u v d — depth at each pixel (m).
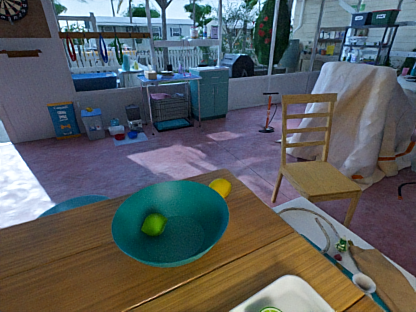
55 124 3.203
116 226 0.446
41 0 2.721
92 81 3.404
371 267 0.662
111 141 3.228
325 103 2.421
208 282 0.410
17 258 0.456
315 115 1.675
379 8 5.526
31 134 3.227
